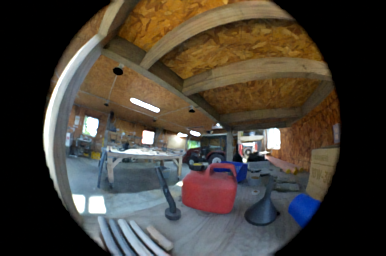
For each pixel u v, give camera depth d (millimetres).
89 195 567
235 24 122
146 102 2670
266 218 119
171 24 145
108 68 996
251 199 304
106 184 1285
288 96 364
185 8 90
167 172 3066
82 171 1061
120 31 111
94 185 946
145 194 1587
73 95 72
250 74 241
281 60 159
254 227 118
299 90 257
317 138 210
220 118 881
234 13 62
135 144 4963
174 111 3422
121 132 4383
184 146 9271
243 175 622
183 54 278
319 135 185
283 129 1024
